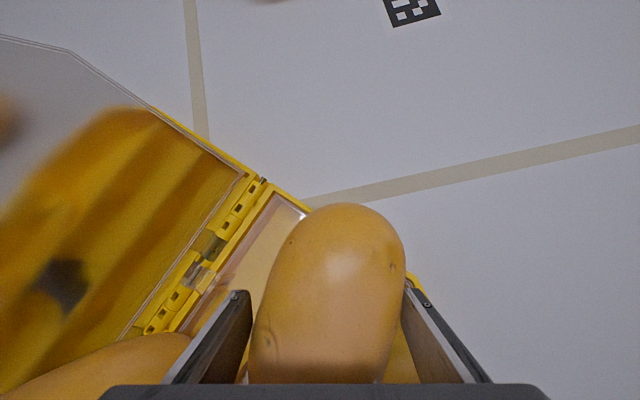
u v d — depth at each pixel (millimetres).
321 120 208
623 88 186
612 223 165
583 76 192
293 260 106
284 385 53
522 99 193
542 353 152
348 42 225
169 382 66
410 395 50
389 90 208
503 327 157
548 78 195
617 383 144
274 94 220
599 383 145
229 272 178
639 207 166
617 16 202
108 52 255
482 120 193
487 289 164
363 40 224
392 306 100
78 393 93
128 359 109
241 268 183
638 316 151
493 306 161
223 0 255
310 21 236
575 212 169
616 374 145
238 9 250
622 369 146
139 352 114
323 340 92
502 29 210
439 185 184
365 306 95
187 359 73
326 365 90
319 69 221
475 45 210
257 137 211
